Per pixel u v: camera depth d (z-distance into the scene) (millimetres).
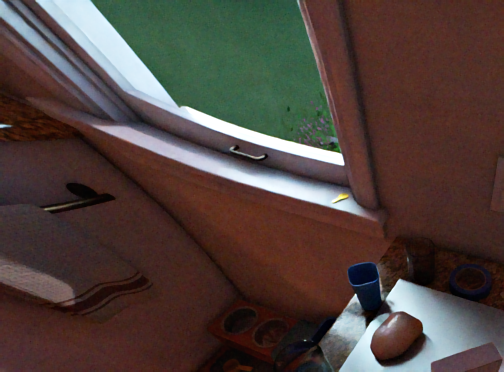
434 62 545
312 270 1238
